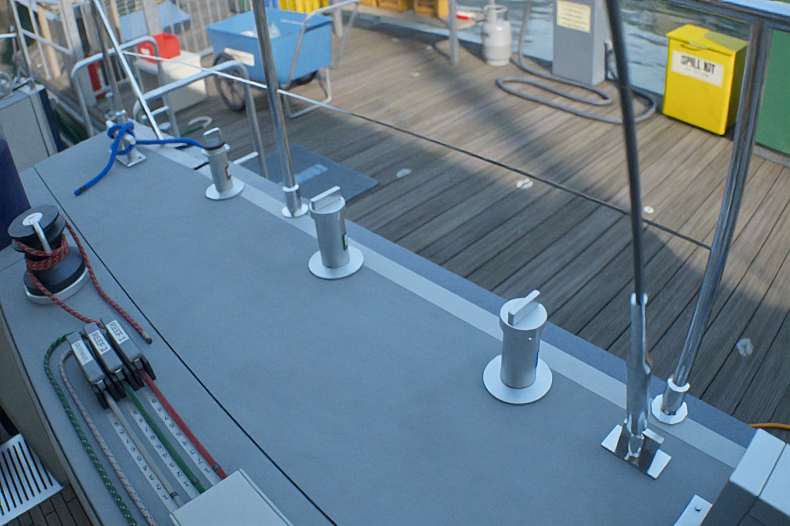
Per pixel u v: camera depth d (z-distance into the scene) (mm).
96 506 870
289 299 1265
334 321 1198
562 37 4495
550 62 5011
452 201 3301
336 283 1294
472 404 996
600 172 3422
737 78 3525
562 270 2738
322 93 4803
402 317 1189
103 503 875
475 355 1087
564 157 3599
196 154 1890
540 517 805
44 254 1263
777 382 2014
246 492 844
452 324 1159
